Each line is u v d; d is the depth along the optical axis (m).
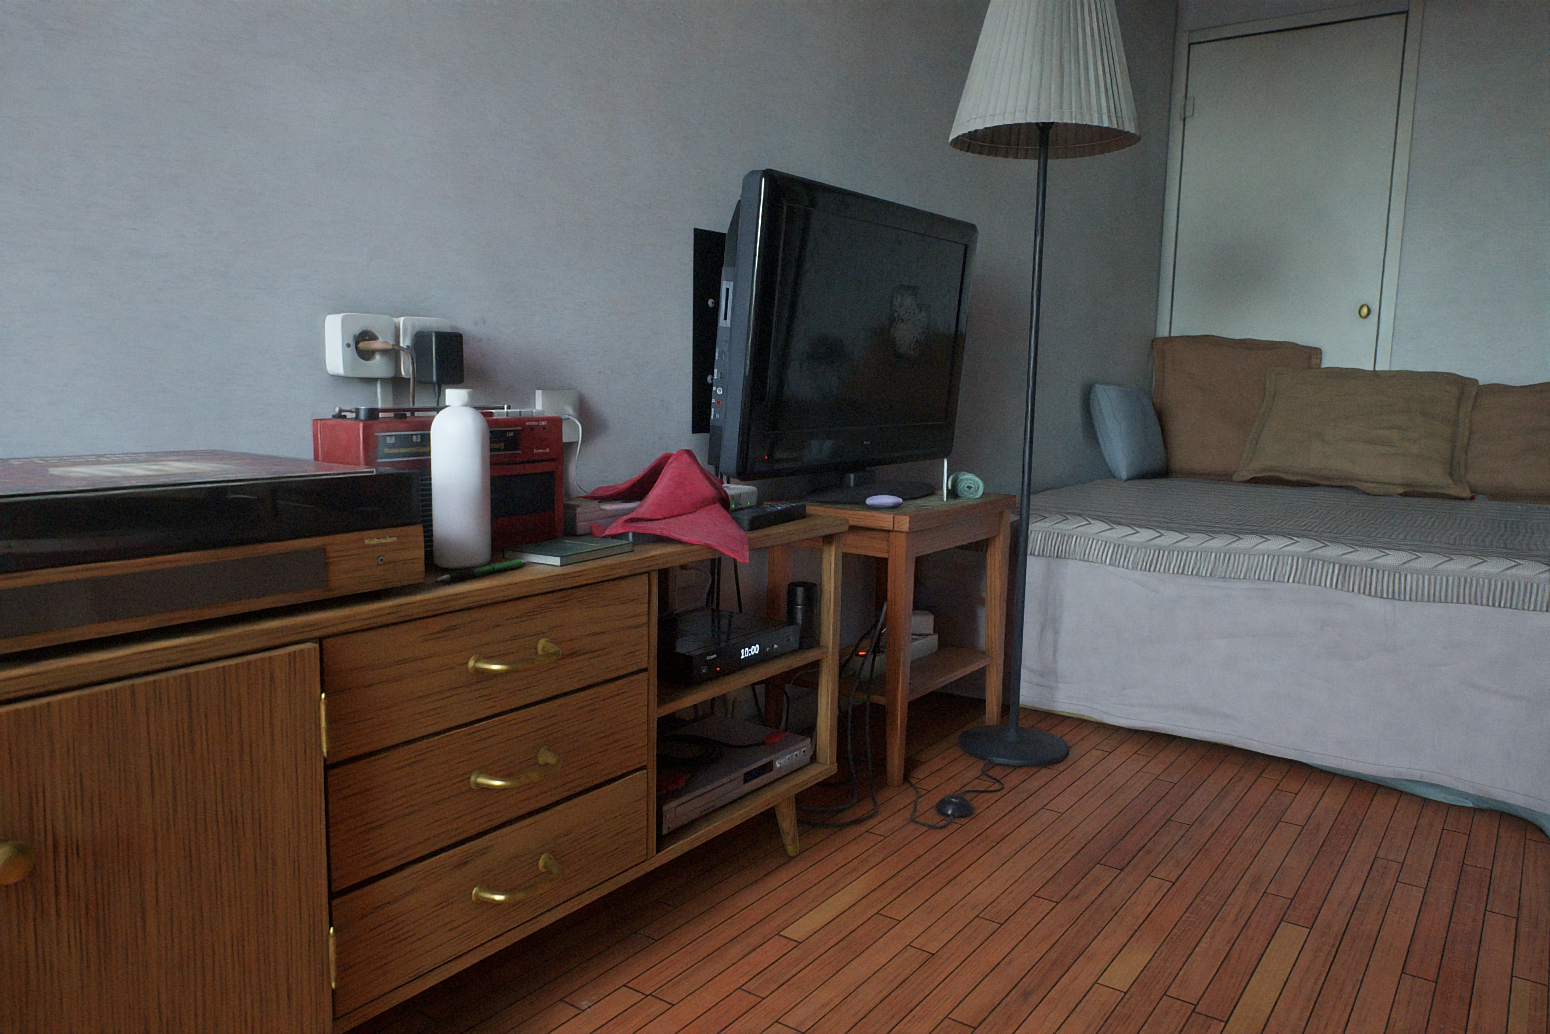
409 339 1.489
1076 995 1.411
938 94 2.685
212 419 1.319
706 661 1.540
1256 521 2.662
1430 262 3.720
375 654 1.070
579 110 1.747
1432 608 2.073
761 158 2.139
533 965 1.457
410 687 1.107
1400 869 1.801
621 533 1.454
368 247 1.466
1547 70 3.488
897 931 1.564
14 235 1.135
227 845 0.949
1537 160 3.525
